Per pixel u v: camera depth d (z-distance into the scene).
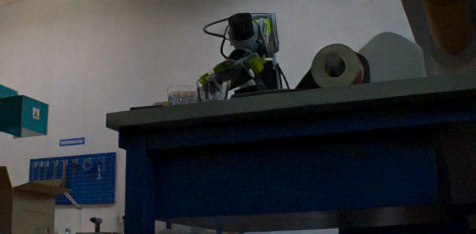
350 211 1.180
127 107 5.989
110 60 6.178
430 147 1.109
